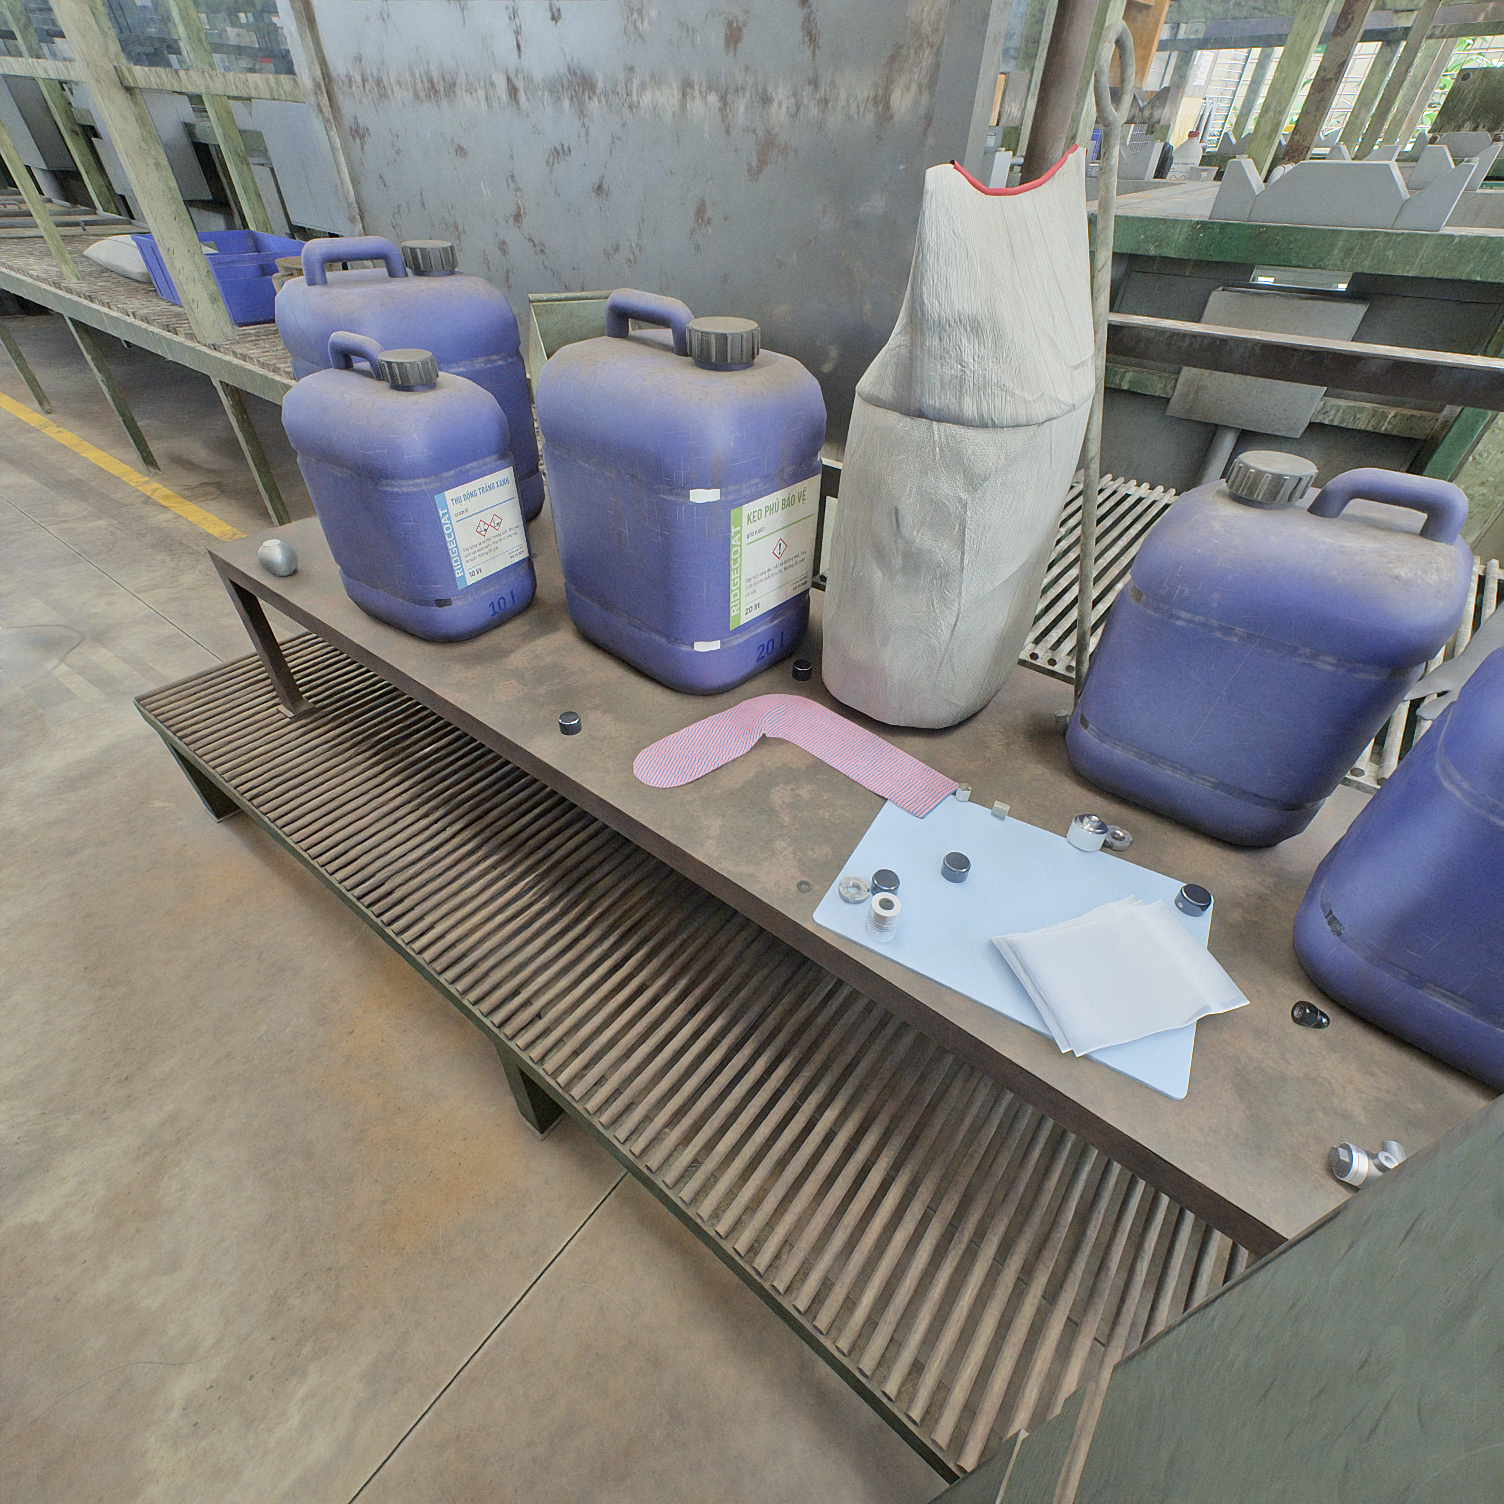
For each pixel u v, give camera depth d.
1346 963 0.572
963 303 0.576
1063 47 0.678
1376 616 0.563
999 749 0.839
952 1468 0.634
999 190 0.599
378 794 1.210
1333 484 0.607
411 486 0.830
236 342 2.081
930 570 0.708
